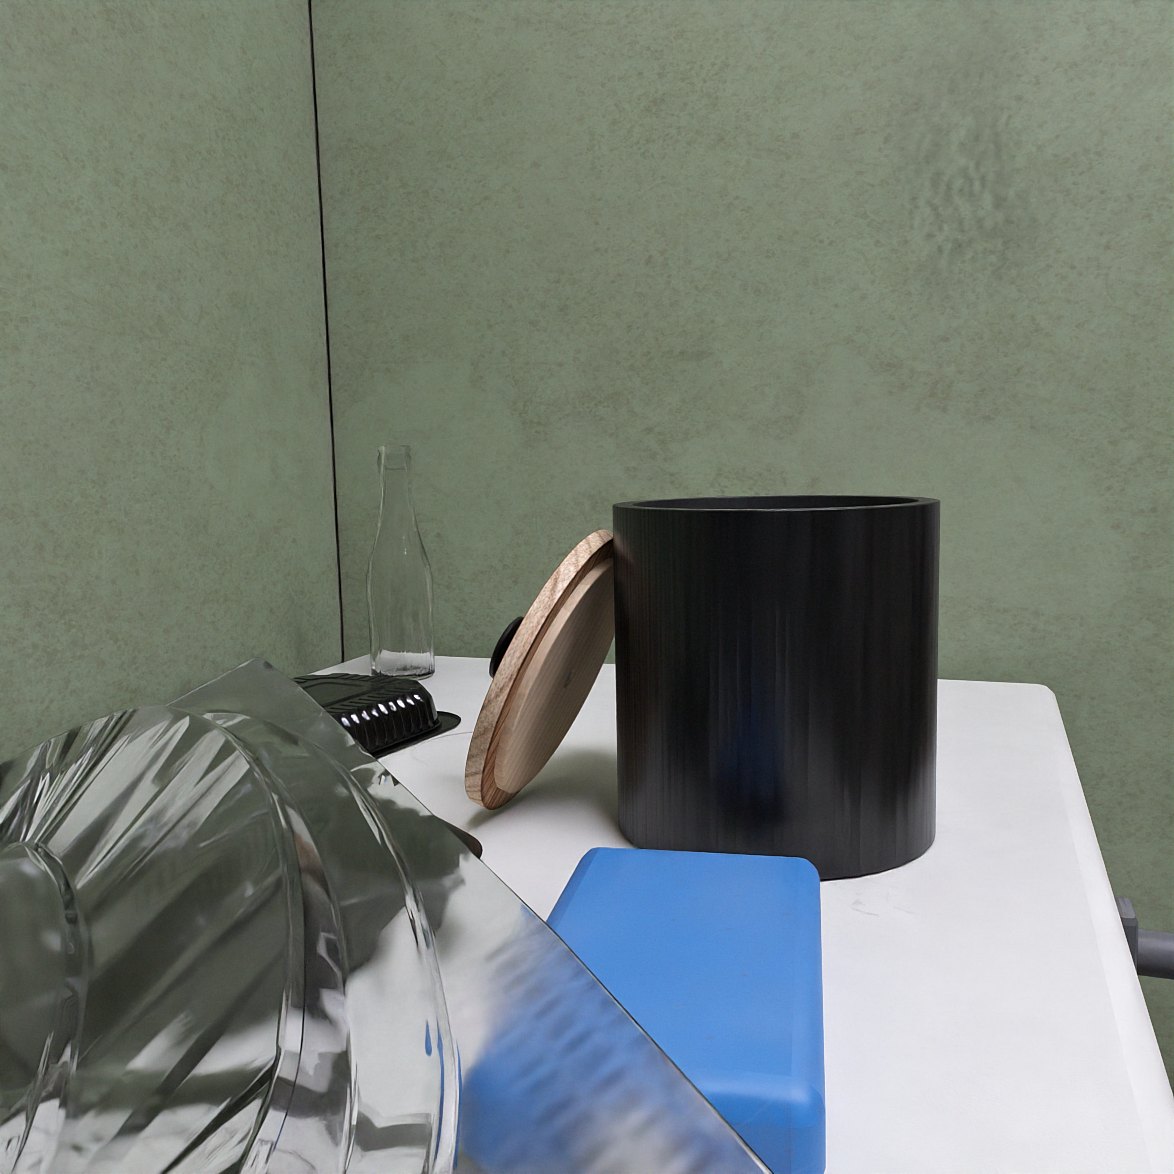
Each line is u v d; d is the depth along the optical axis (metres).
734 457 0.951
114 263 0.809
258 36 0.964
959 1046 0.336
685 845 0.478
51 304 0.756
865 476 0.917
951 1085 0.315
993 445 0.882
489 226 1.001
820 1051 0.284
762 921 0.352
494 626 1.046
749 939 0.339
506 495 1.026
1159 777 0.870
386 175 1.029
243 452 0.952
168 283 0.862
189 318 0.885
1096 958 0.391
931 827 0.499
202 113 0.897
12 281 0.726
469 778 0.512
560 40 0.960
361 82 1.026
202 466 0.903
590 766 0.641
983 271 0.869
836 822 0.461
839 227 0.901
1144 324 0.837
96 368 0.795
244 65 0.946
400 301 1.039
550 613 0.490
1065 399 0.861
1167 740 0.865
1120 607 0.865
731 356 0.942
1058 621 0.881
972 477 0.889
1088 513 0.865
